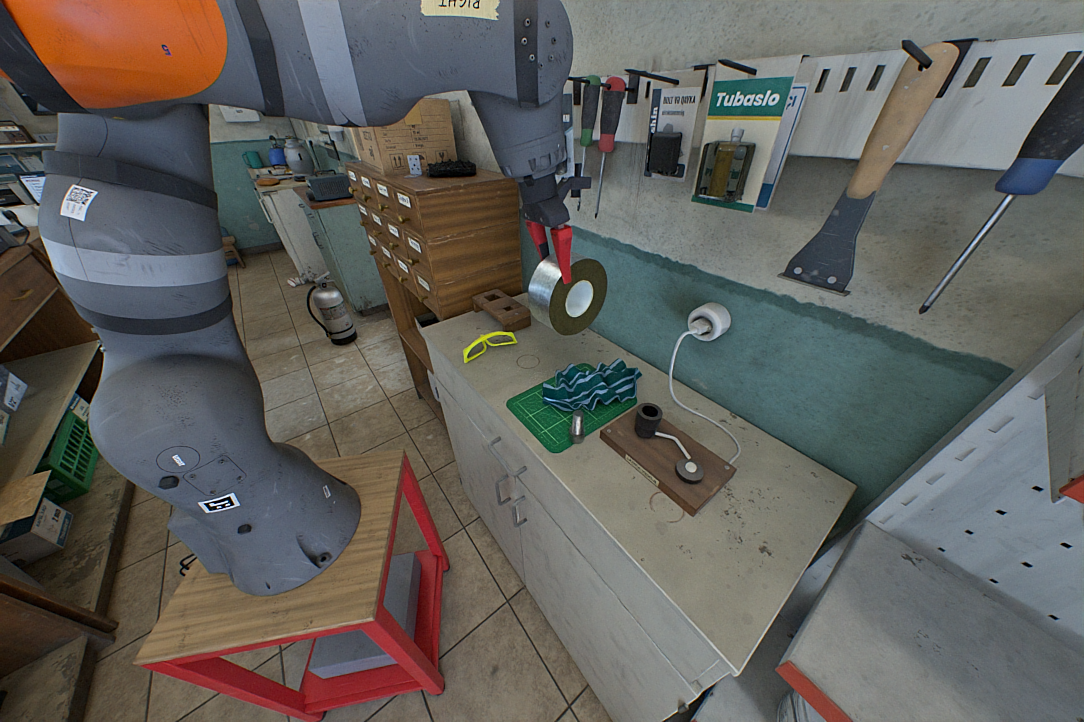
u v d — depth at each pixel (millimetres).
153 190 345
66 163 316
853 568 456
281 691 813
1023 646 388
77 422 1575
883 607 420
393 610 962
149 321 382
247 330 2696
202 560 624
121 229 329
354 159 2275
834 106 389
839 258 378
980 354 398
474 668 1051
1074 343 311
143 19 253
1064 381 302
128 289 350
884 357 469
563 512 622
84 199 317
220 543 570
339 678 925
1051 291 345
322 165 3287
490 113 414
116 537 1358
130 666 1068
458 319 1008
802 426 593
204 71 287
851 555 469
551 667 1050
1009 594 433
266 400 2040
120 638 1125
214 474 447
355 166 1179
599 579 606
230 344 494
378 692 912
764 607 422
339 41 315
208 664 636
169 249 357
